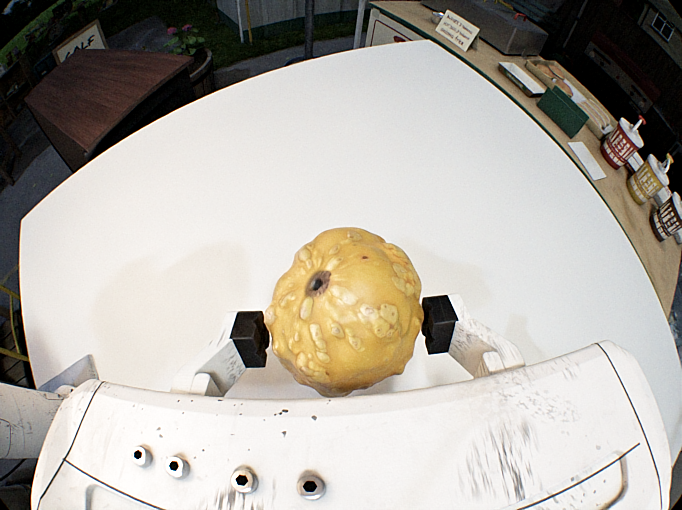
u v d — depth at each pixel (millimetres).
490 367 81
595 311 417
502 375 71
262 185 466
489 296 416
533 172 537
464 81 654
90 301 362
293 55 2074
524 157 553
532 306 414
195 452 57
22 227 398
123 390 72
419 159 513
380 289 91
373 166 497
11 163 1543
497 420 59
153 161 477
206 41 2209
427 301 112
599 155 758
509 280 429
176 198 447
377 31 1157
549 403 59
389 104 573
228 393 338
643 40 1148
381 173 492
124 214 429
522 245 458
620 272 458
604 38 1343
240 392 340
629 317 415
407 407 67
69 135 466
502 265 439
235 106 545
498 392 66
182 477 50
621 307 424
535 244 462
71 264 382
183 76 604
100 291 371
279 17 2060
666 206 564
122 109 496
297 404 71
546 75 907
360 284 91
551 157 569
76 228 410
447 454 55
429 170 504
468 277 426
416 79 628
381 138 527
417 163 508
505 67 874
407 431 61
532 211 492
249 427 65
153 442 58
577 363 66
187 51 1425
